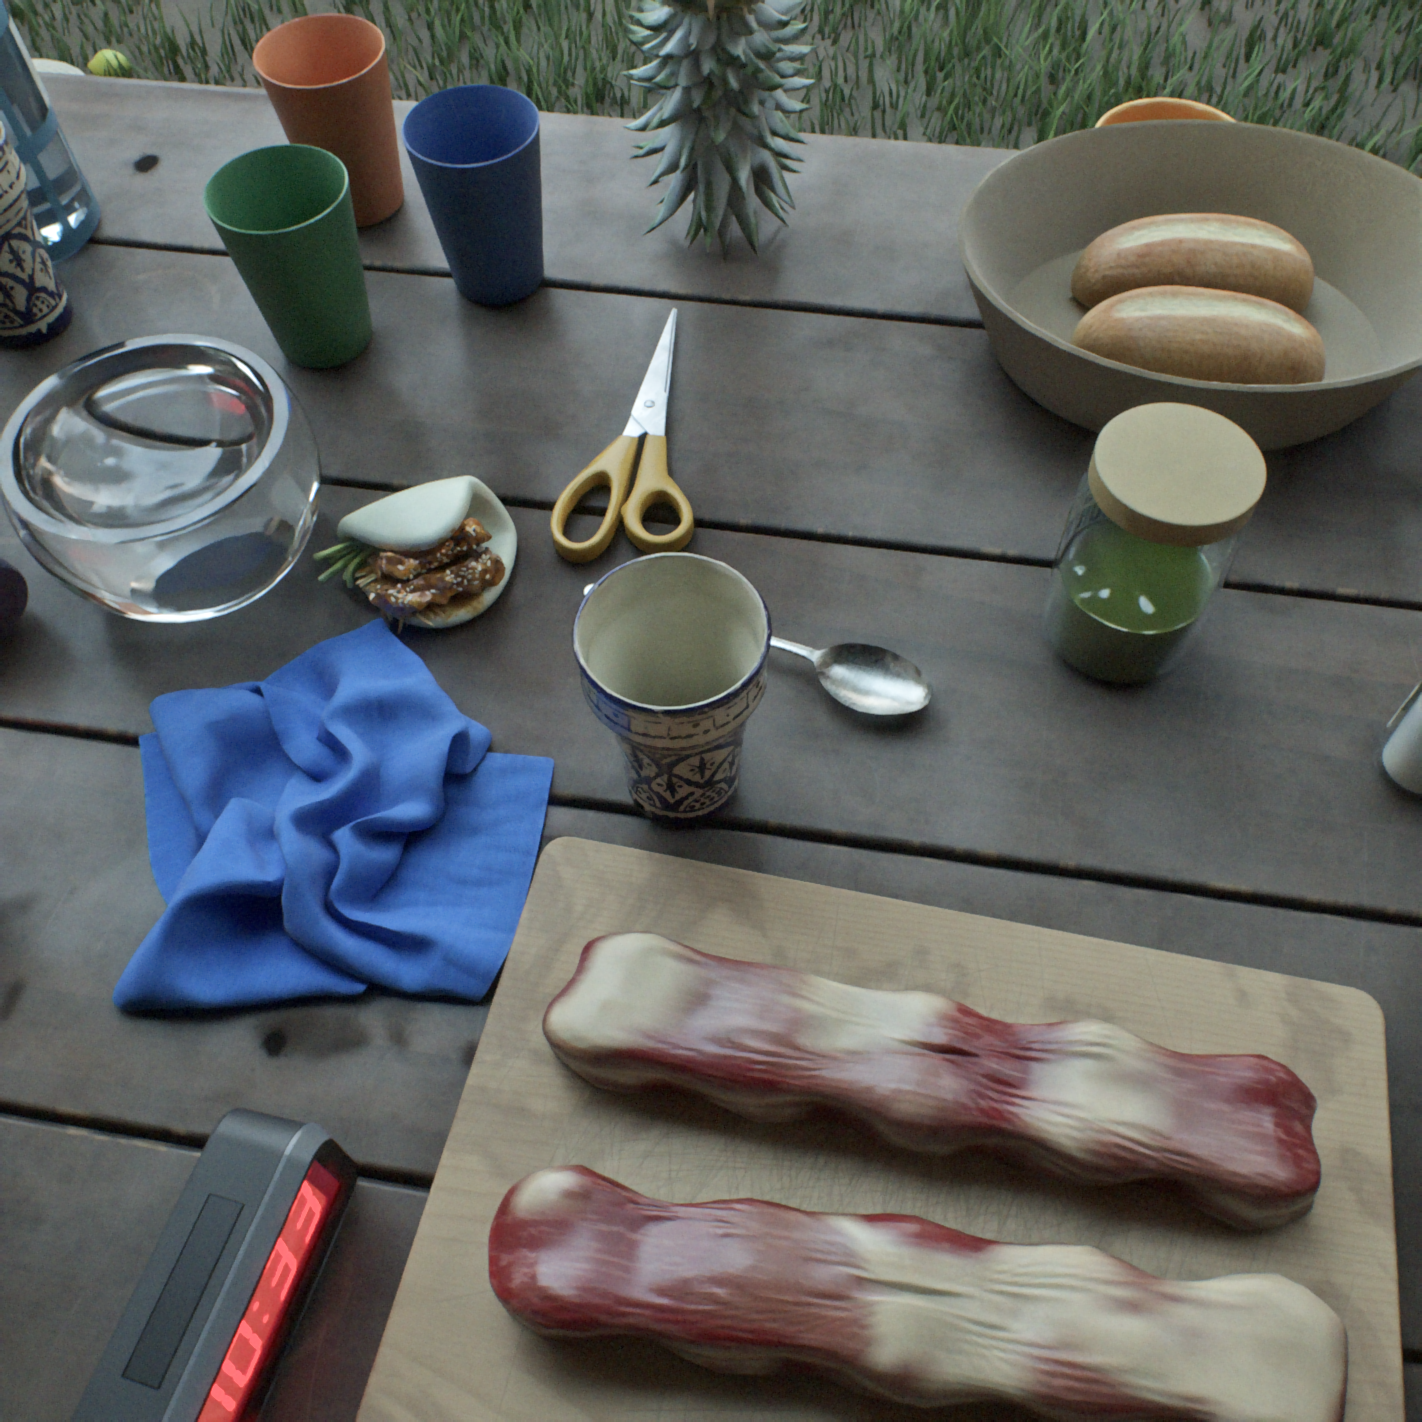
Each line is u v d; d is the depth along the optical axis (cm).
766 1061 49.2
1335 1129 51.1
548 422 75.6
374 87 78.2
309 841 57.2
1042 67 214.9
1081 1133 47.4
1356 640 65.9
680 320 80.0
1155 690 64.6
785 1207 46.9
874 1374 43.8
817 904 56.8
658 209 85.9
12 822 62.1
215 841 57.4
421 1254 49.4
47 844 61.4
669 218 85.4
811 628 67.1
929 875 59.4
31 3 239.7
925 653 66.1
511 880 59.6
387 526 65.5
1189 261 74.5
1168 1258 48.7
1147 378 66.6
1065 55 226.7
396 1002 56.8
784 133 76.3
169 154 90.5
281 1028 56.3
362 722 61.6
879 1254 45.2
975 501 71.5
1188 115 122.1
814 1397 46.5
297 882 55.4
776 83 71.4
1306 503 70.9
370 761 60.0
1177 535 55.1
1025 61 226.0
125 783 63.1
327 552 67.7
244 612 68.6
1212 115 120.9
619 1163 51.1
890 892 59.0
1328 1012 53.7
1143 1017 53.8
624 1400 46.6
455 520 64.4
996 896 58.8
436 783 59.7
